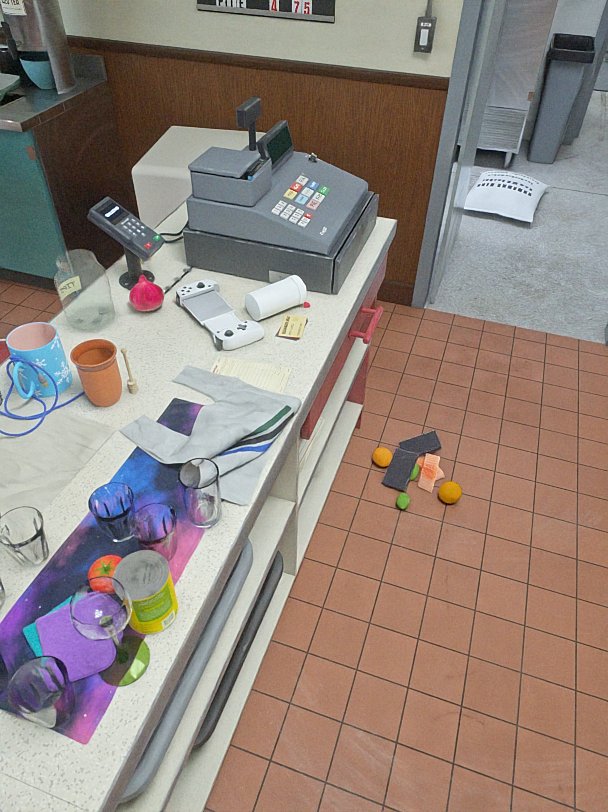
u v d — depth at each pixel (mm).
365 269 1603
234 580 1237
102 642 831
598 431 2455
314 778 1528
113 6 2604
